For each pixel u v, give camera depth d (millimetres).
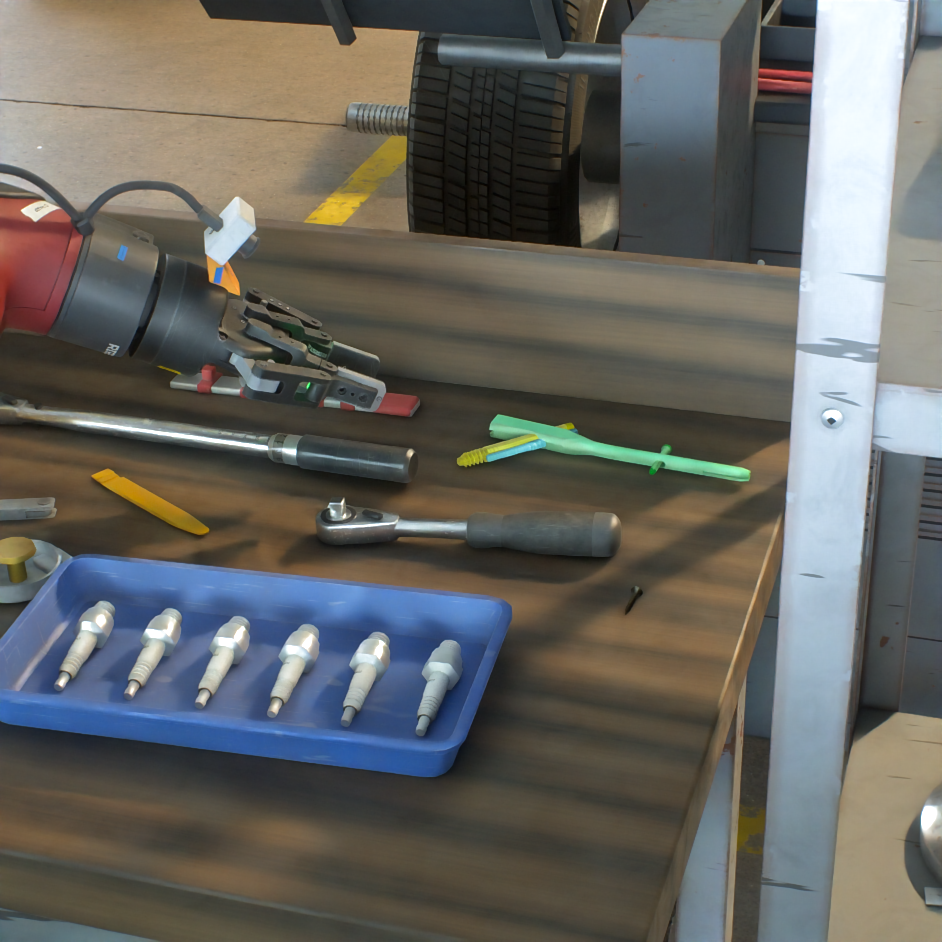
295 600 1203
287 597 1203
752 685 2489
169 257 1275
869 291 798
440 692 1111
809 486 850
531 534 1261
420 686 1140
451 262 1454
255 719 1114
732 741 1535
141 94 5076
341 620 1199
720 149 1913
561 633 1191
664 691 1134
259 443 1387
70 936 1098
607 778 1063
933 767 1478
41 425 1457
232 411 1473
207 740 1086
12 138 4782
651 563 1262
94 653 1179
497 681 1147
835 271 798
